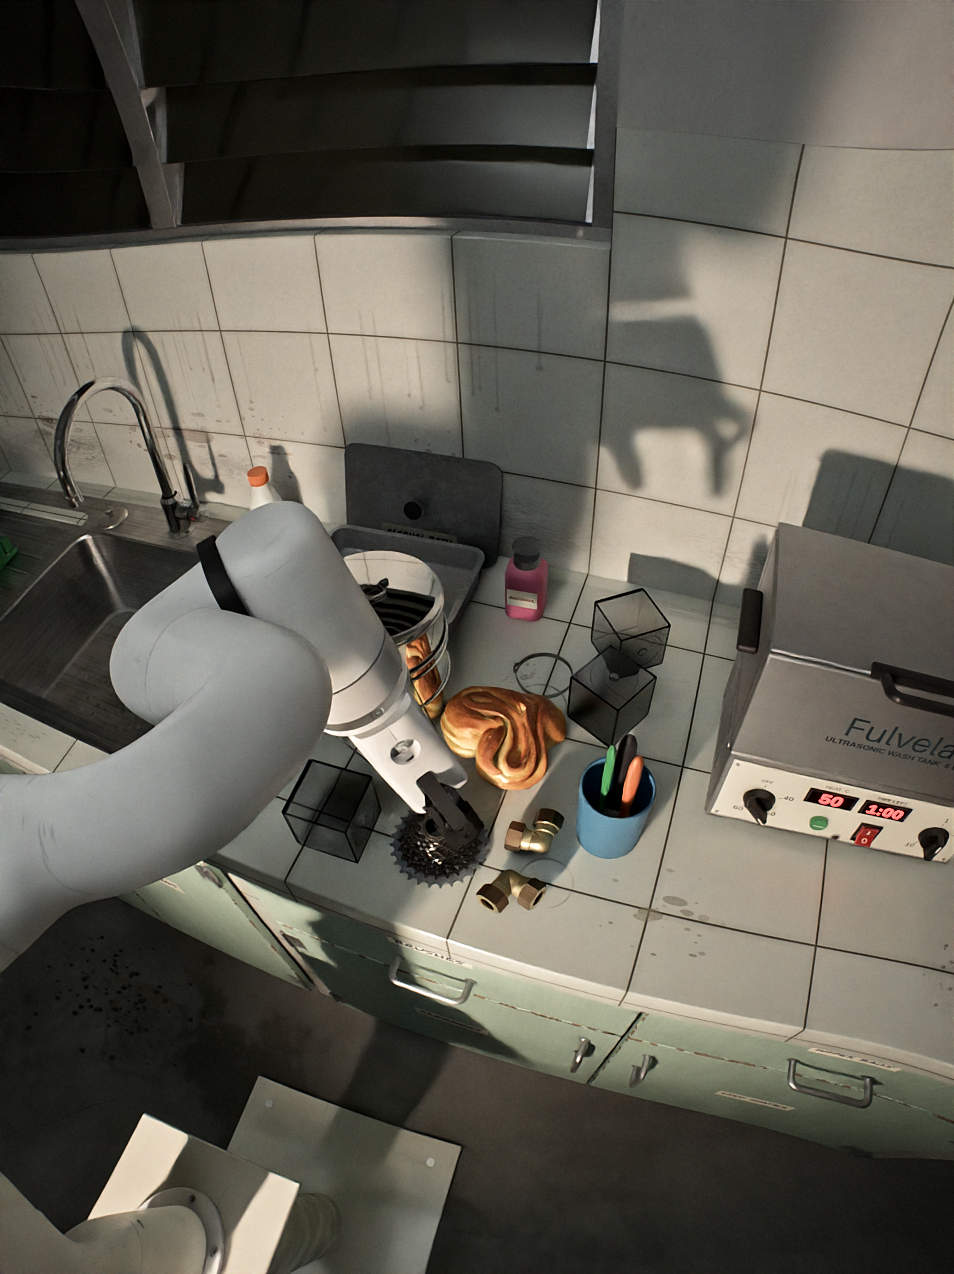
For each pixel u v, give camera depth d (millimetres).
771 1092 885
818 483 860
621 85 606
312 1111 1243
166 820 278
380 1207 1113
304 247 862
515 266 799
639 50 579
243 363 1040
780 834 786
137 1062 1308
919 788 644
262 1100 1255
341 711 443
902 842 713
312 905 801
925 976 641
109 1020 1370
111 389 964
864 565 666
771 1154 1151
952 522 812
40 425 1314
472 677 976
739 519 948
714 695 937
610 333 824
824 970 662
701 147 622
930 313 650
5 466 1468
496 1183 1149
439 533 1120
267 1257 609
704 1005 652
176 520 1194
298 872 780
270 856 794
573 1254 1061
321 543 389
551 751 888
